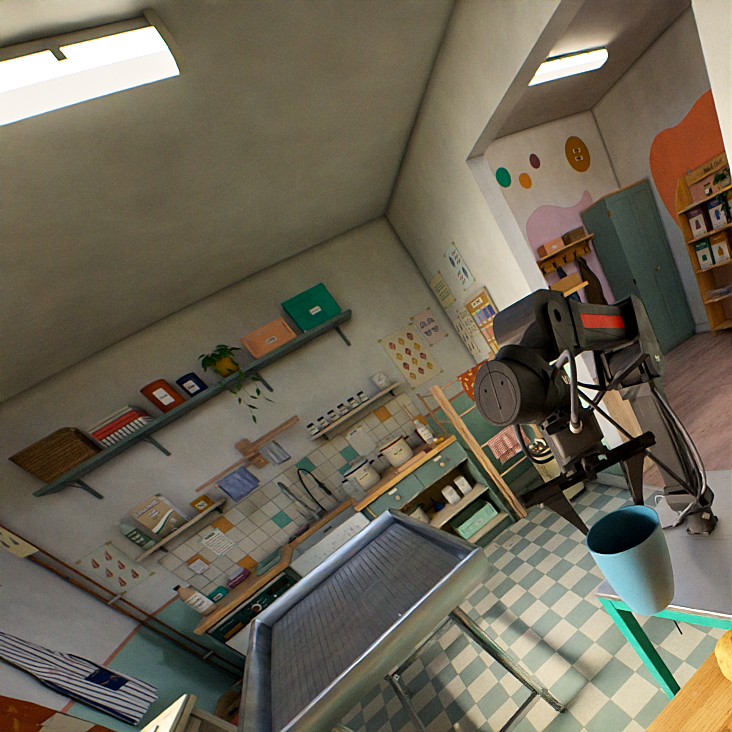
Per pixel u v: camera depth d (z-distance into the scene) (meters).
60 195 1.054
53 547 2.088
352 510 2.983
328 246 2.518
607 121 4.401
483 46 1.291
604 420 2.731
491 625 2.517
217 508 2.551
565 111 4.122
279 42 1.030
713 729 0.509
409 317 2.963
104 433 1.992
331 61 1.196
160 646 2.442
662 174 4.456
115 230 1.314
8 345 1.486
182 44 0.884
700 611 0.702
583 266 4.879
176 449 2.336
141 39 0.783
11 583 1.831
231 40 0.947
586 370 2.533
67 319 1.588
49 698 1.604
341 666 1.226
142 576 2.386
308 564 2.539
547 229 4.566
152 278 1.718
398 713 2.268
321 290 2.424
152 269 1.658
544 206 4.459
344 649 1.305
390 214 2.593
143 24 0.782
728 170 3.725
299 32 1.036
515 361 0.367
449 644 2.563
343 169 1.839
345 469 2.993
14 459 1.799
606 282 5.259
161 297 1.913
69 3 0.683
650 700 1.654
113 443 2.029
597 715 1.705
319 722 1.011
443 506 3.350
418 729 1.812
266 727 1.139
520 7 1.119
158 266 1.666
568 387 0.423
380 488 2.694
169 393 2.144
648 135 4.226
